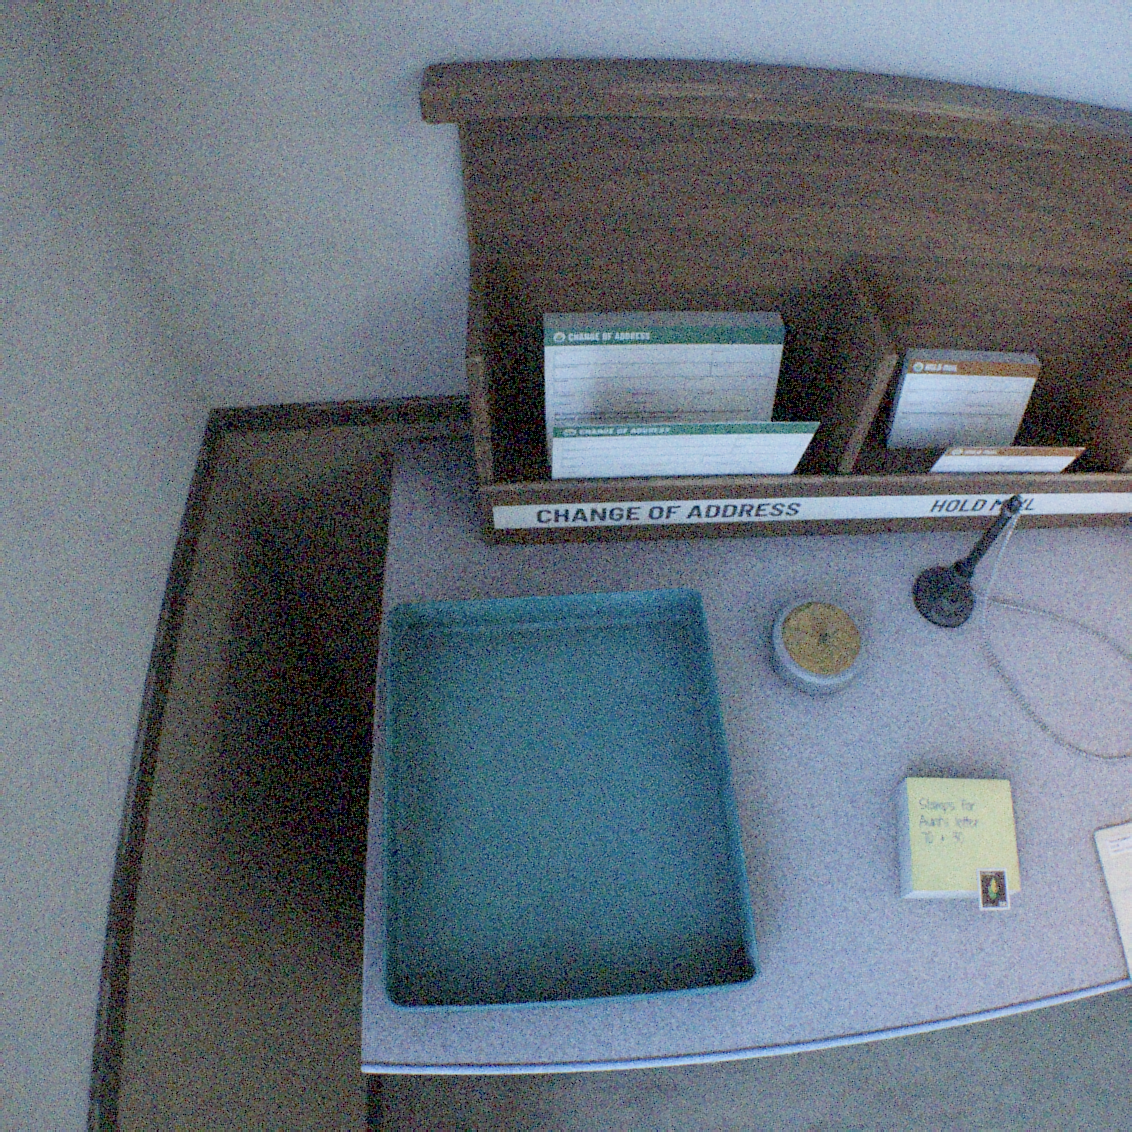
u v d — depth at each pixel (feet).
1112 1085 4.001
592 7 1.555
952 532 2.488
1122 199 1.866
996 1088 4.080
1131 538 2.475
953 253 2.058
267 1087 2.523
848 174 1.866
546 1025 1.743
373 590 3.478
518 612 2.251
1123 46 1.538
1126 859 1.881
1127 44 1.532
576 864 1.946
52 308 1.570
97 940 1.614
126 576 1.933
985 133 1.620
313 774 3.564
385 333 2.317
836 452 2.268
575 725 2.146
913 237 2.019
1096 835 1.924
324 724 3.814
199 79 1.622
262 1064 2.513
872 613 2.331
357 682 4.230
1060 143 1.622
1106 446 2.353
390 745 2.002
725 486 2.257
